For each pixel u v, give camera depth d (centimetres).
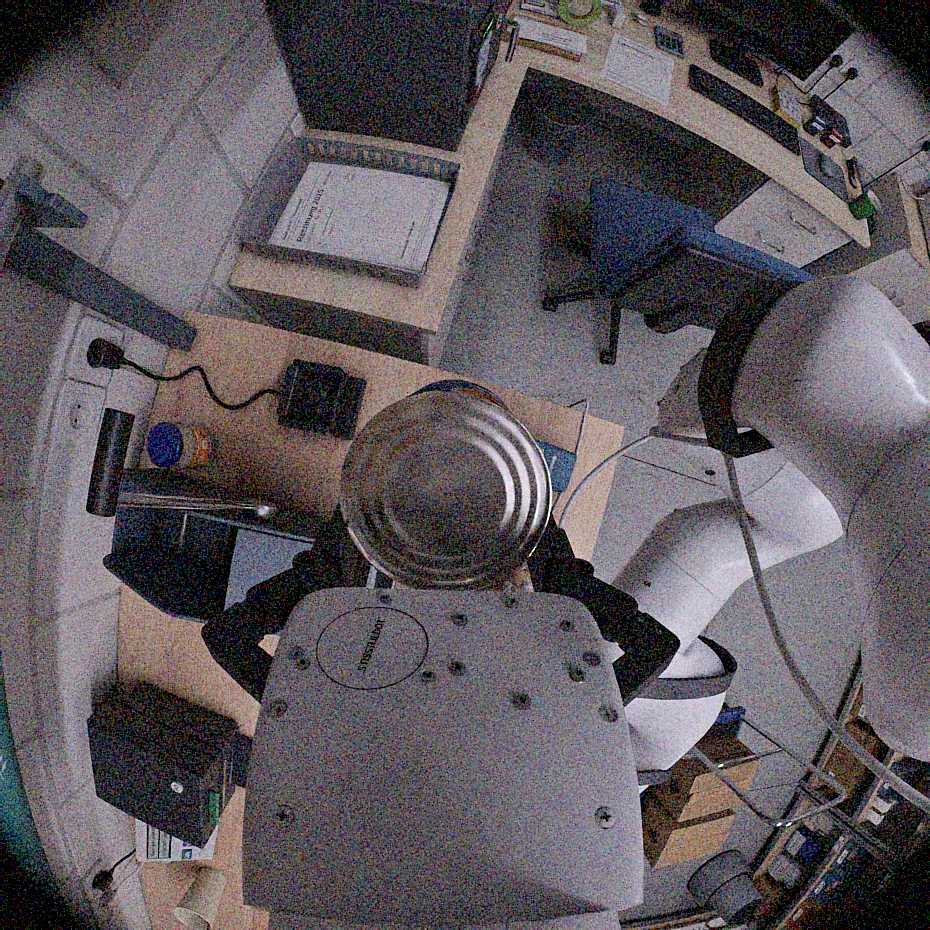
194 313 56.6
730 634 159.4
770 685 161.9
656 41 81.8
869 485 10.8
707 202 131.5
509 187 153.0
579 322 154.5
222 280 65.4
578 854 5.7
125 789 39.1
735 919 120.3
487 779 7.2
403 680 9.4
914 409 9.2
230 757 51.7
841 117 85.1
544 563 16.4
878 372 9.6
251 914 54.8
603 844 5.9
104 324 39.9
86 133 24.8
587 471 61.4
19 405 30.0
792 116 83.4
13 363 27.8
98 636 49.8
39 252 23.7
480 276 151.5
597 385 154.7
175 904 52.9
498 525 17.0
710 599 25.7
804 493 20.2
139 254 42.4
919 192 95.3
